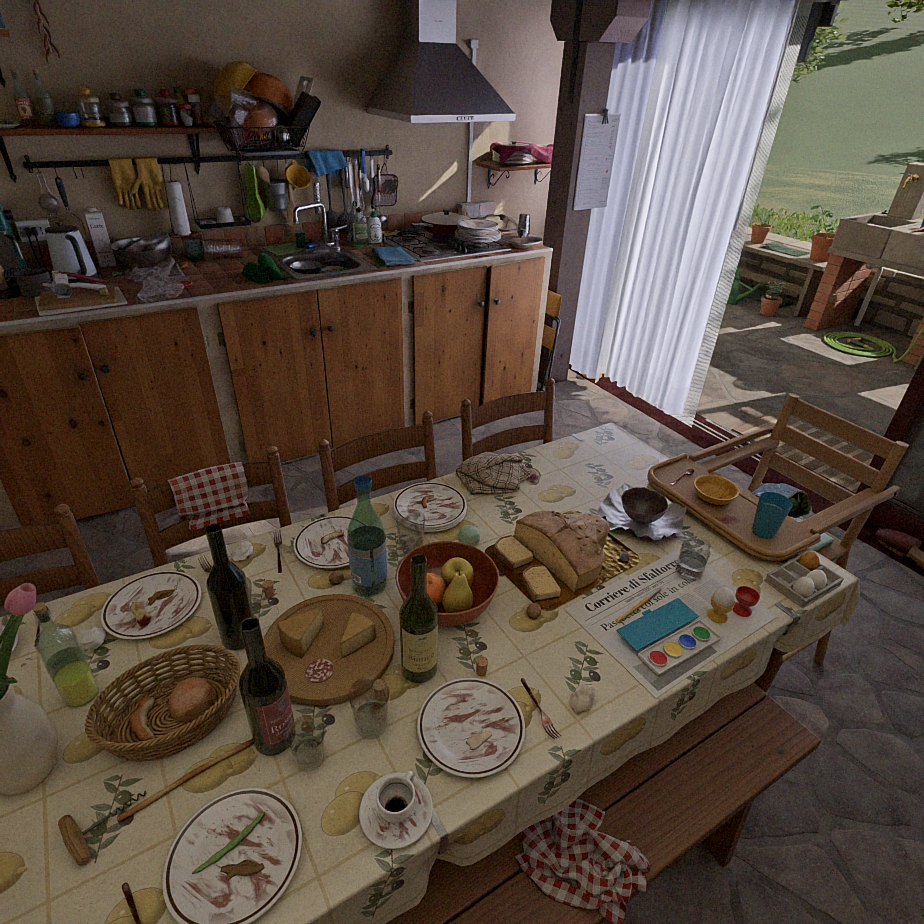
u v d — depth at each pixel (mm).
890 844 1726
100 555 2576
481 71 3424
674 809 1334
